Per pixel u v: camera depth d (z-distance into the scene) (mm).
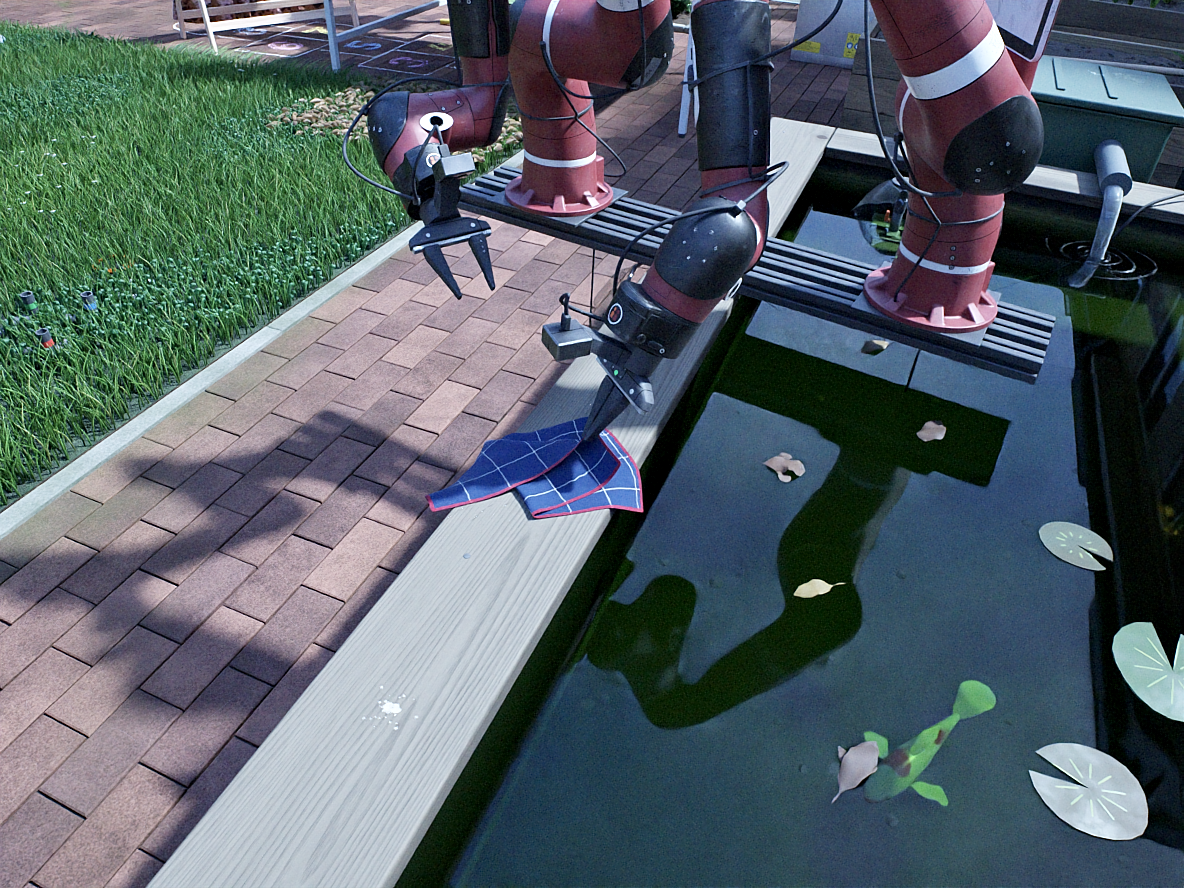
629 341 913
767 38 953
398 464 1902
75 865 1176
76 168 3075
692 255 878
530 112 1469
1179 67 3571
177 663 1457
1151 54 3729
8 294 2364
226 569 1633
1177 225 1881
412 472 1882
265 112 3625
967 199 1182
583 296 2550
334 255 2645
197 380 2131
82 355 2088
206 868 650
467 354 2272
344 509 1779
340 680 794
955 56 882
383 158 1130
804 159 1970
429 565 914
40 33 4569
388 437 1991
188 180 2997
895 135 1124
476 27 1117
